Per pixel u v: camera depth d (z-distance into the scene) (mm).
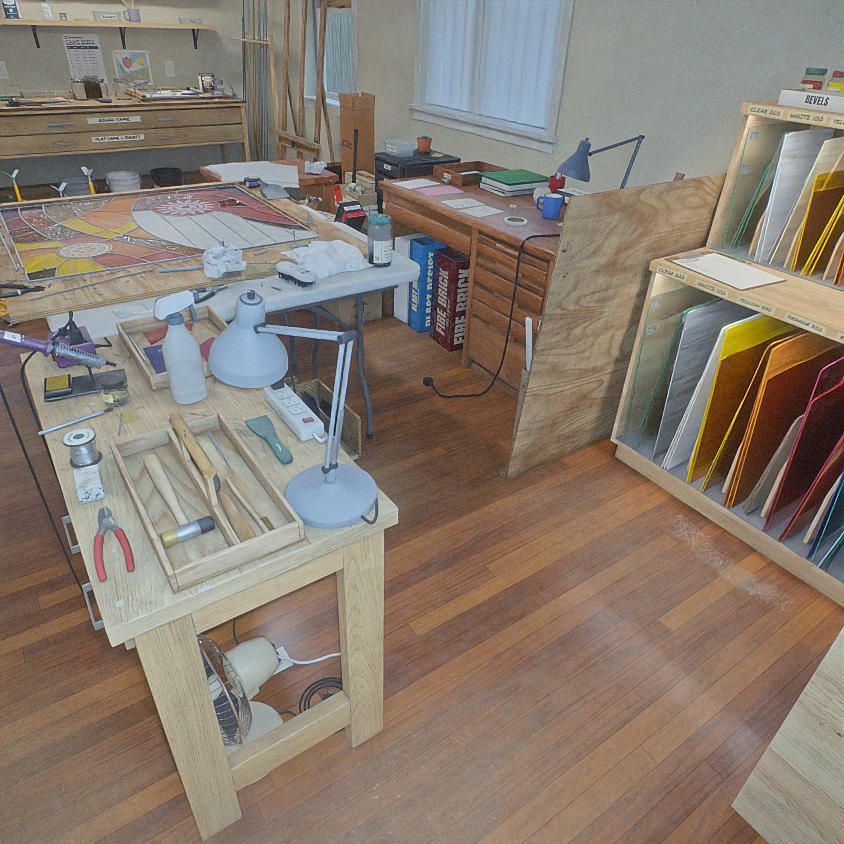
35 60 4604
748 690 1702
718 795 1467
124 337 1583
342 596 1238
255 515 1075
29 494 2257
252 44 5144
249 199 2878
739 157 2097
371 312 3597
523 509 2291
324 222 2631
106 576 967
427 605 1904
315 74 5112
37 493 2263
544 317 1994
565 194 2988
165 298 1294
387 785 1457
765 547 2128
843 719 1147
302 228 2534
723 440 2321
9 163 4805
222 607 1045
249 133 5702
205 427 1294
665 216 2065
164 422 1339
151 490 1143
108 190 5119
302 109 4780
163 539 1010
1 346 3192
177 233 2418
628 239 2019
